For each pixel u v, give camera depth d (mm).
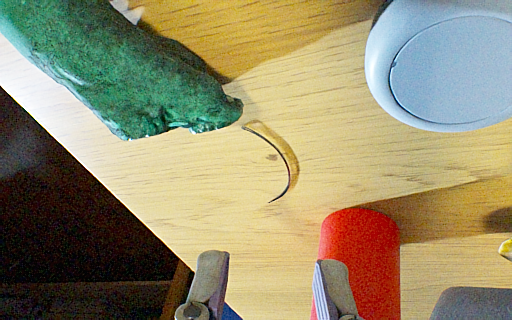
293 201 316
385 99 185
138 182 335
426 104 182
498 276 340
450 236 313
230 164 298
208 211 348
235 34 219
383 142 255
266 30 214
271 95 244
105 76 190
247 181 308
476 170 258
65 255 2443
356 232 293
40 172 1833
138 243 2161
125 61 188
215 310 161
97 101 198
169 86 192
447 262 339
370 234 292
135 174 328
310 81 232
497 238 304
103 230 2126
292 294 435
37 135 1640
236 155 289
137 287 2048
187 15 215
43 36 185
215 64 235
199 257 187
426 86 176
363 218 300
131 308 2285
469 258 329
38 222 2193
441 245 323
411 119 190
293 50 219
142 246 2178
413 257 342
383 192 290
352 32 206
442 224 304
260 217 340
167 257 2219
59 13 183
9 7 179
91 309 2247
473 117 183
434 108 183
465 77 169
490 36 155
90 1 190
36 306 2504
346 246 289
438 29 156
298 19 206
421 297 389
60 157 1722
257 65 230
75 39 183
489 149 244
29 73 267
